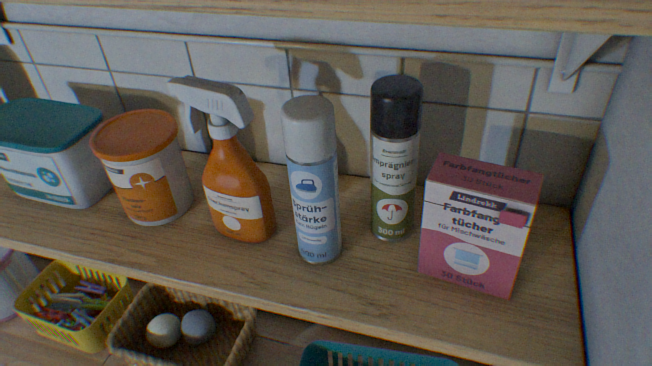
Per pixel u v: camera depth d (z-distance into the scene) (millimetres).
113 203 718
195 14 652
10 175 711
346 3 309
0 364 974
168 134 617
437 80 595
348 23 591
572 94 554
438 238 530
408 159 539
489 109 599
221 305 988
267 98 695
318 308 549
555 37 527
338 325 545
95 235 668
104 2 367
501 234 487
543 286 550
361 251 611
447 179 485
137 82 755
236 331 990
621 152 477
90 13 706
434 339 509
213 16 645
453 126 628
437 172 494
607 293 456
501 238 490
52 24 743
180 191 667
